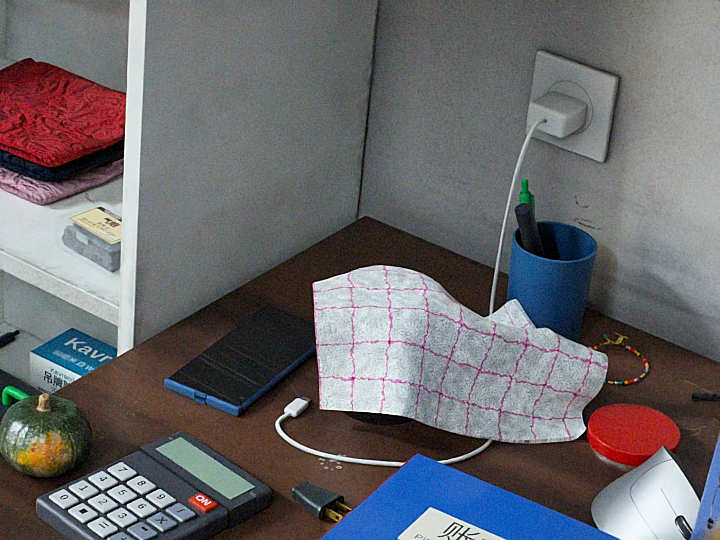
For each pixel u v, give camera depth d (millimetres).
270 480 1560
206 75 1699
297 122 1844
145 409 1632
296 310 1794
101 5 2091
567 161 1828
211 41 1688
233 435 1610
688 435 1671
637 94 1759
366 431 1633
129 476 1512
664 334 1831
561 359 1643
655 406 1707
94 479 1504
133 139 1659
